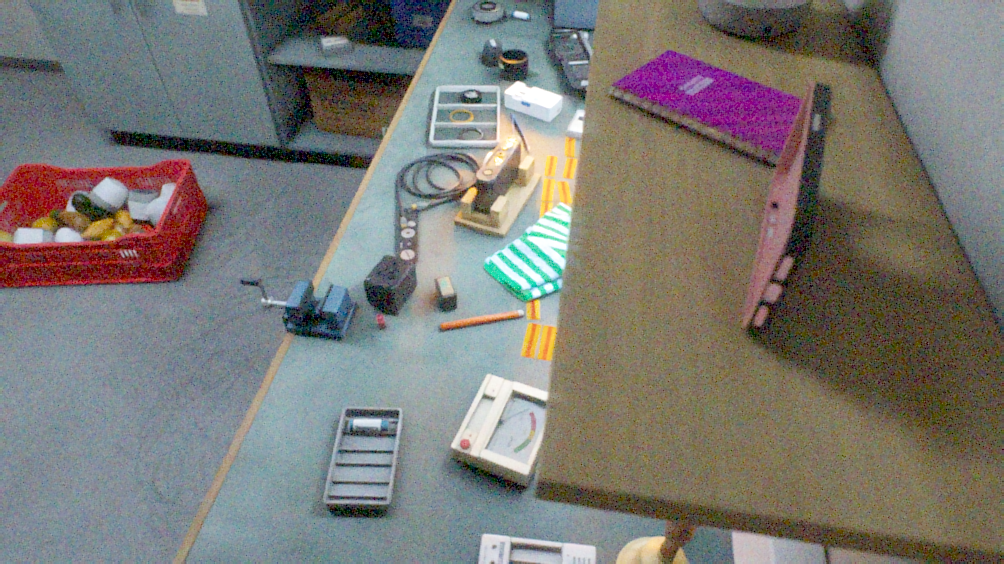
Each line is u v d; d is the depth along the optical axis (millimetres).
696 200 422
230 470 763
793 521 275
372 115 2460
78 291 2123
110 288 2132
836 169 444
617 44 571
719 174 441
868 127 480
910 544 271
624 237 397
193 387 1863
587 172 443
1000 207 365
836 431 304
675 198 423
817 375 326
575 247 391
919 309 356
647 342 341
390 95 2378
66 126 2793
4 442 1742
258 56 2245
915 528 272
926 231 401
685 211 414
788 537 285
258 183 2517
